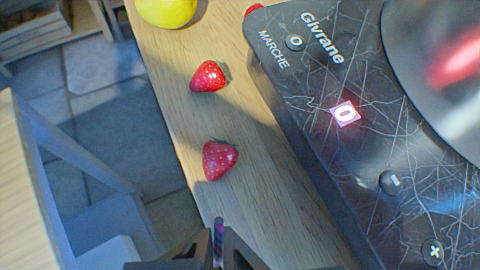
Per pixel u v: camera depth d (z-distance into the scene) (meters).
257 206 0.218
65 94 1.192
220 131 0.242
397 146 0.185
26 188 0.286
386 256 0.153
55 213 0.315
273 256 0.204
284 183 0.229
